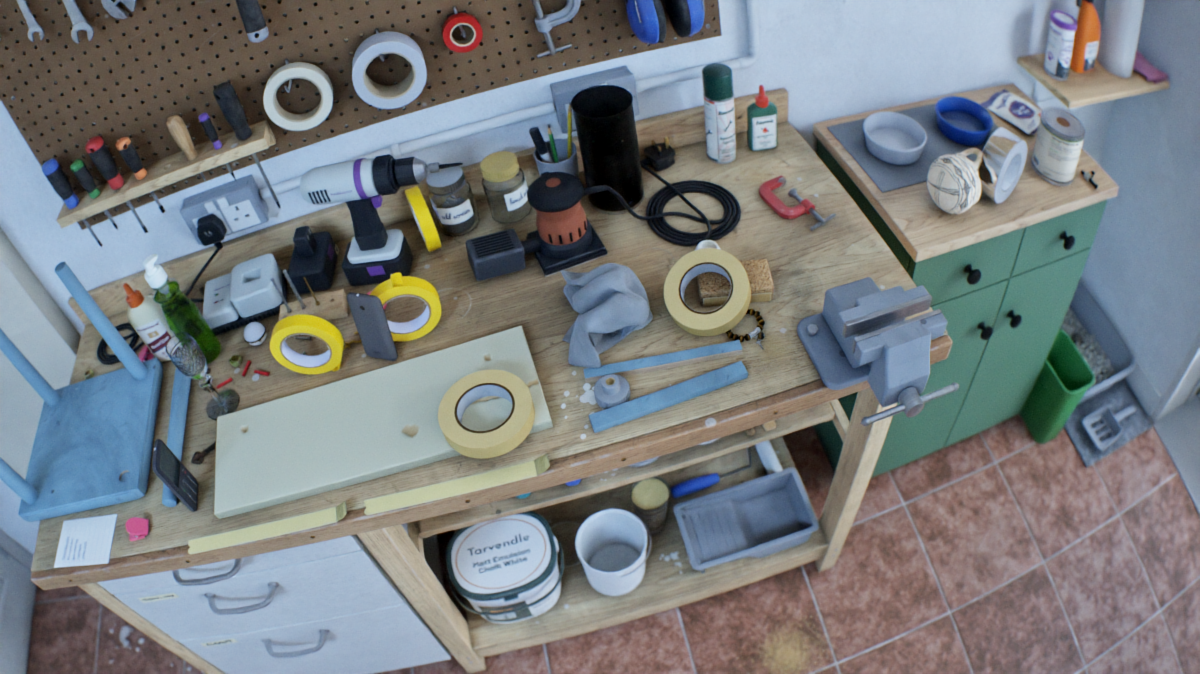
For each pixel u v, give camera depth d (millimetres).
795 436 1863
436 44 1168
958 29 1221
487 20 1147
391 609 1366
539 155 1321
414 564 1283
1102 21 1179
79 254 1387
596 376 1060
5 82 1074
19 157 1209
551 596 1547
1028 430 1618
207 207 1305
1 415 1597
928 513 1593
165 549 1060
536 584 1449
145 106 1165
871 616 1482
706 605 1641
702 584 1534
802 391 960
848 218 1142
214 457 1156
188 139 1178
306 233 1323
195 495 1099
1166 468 1341
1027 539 1434
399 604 1359
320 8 1096
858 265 1072
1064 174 1049
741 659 1525
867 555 1585
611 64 1255
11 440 1665
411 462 1040
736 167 1293
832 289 970
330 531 1032
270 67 1156
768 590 1616
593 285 1053
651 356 1056
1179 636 1041
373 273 1299
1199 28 902
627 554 1630
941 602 1433
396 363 1189
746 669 1505
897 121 1259
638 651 1615
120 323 1457
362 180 1164
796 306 1056
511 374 1060
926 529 1568
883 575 1536
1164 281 1320
